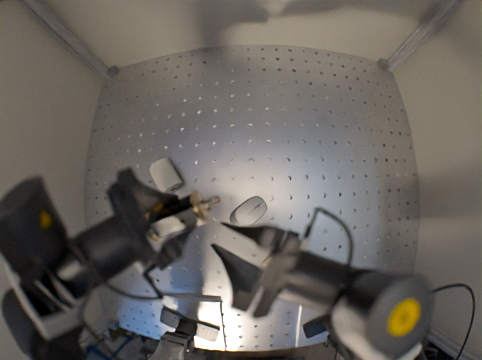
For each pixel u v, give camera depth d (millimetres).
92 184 490
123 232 133
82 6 183
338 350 116
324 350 1032
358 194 483
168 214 230
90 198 485
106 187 489
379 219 474
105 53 423
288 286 138
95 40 340
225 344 428
